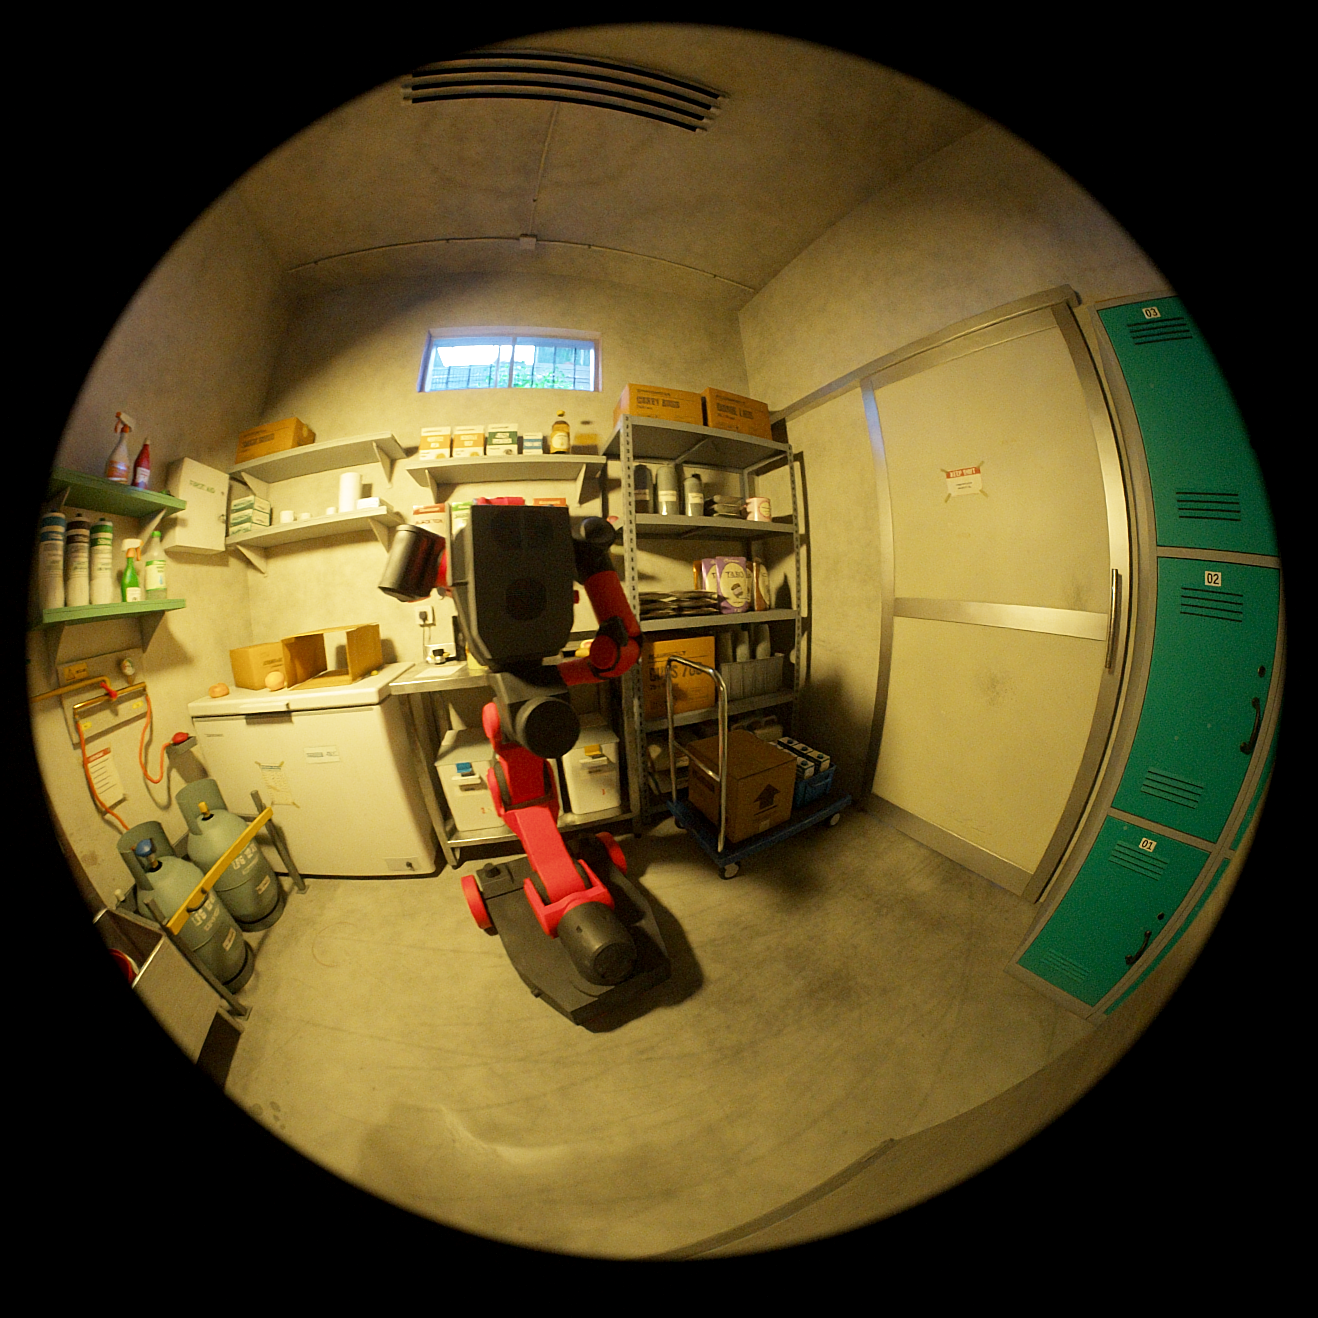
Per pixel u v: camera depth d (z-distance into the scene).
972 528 0.910
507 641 0.631
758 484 2.071
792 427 1.703
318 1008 0.371
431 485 1.310
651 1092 0.389
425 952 0.735
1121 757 0.319
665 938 0.910
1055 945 0.325
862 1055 0.392
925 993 0.502
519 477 1.532
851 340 1.173
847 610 1.580
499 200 0.745
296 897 0.746
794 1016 0.568
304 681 1.008
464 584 0.632
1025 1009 0.278
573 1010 0.535
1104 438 0.384
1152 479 0.206
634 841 1.440
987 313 0.543
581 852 1.103
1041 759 0.704
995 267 0.428
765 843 1.172
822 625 1.749
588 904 0.724
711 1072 0.438
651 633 1.798
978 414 0.763
